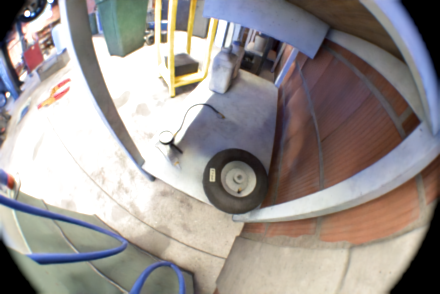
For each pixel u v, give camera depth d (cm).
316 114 41.1
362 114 18.2
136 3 91.4
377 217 7.2
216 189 42.2
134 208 57.6
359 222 10.6
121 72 118.5
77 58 11.2
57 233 10.5
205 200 46.9
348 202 11.8
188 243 53.7
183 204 64.7
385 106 10.8
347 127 23.3
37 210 6.6
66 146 62.7
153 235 52.4
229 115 72.5
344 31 17.6
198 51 169.2
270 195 52.9
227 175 48.4
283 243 27.9
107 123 25.3
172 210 61.8
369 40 8.8
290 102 73.6
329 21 19.6
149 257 35.2
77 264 8.4
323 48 42.2
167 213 60.4
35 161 43.7
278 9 29.3
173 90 99.3
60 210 19.0
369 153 14.3
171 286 21.5
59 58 101.9
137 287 11.3
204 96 77.7
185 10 188.0
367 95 16.5
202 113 69.9
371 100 15.1
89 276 8.1
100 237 26.3
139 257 30.8
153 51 155.0
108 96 22.2
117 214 53.1
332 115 31.0
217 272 46.4
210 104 74.7
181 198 66.2
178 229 56.9
